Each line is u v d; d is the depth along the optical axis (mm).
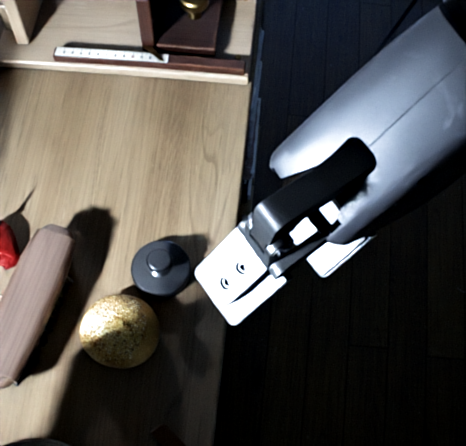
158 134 849
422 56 267
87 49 866
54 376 732
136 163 833
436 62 265
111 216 806
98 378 732
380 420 1509
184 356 743
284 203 279
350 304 1614
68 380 731
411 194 292
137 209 809
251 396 1529
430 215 1704
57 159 834
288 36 1913
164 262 748
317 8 1955
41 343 736
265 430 1500
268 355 1565
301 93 1839
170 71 869
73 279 775
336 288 1629
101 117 858
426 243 1675
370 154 289
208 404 723
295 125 1800
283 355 1566
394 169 281
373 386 1539
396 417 1512
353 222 296
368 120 282
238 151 841
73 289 771
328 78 1859
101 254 787
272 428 1502
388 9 1958
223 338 753
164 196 816
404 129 275
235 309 347
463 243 1676
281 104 1825
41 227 799
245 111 863
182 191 819
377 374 1550
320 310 1608
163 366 738
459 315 1605
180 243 793
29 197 814
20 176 825
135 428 712
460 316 1604
